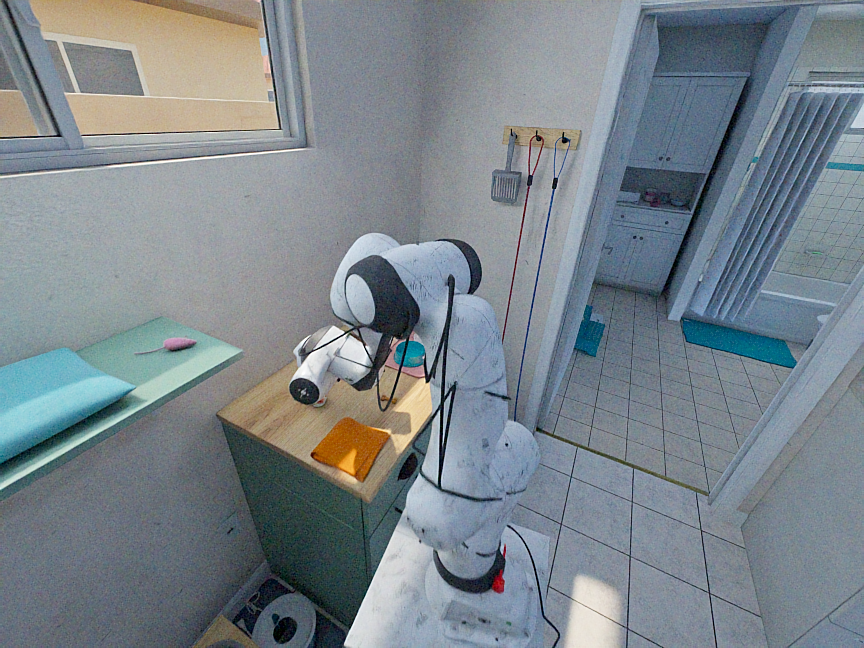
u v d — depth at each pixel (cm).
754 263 317.1
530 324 186.3
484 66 147.1
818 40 300.7
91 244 72.2
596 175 144.8
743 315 334.2
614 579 156.1
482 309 46.7
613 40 124.8
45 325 69.3
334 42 111.8
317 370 80.0
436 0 145.2
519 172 153.5
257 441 105.0
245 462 115.8
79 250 70.8
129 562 97.1
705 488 196.5
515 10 134.9
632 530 175.0
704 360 301.5
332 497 97.9
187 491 107.4
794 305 321.7
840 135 257.0
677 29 335.6
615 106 133.2
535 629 69.2
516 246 172.4
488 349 46.7
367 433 102.3
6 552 73.2
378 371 77.3
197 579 119.8
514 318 189.1
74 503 81.7
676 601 149.9
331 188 127.1
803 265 363.8
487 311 47.0
